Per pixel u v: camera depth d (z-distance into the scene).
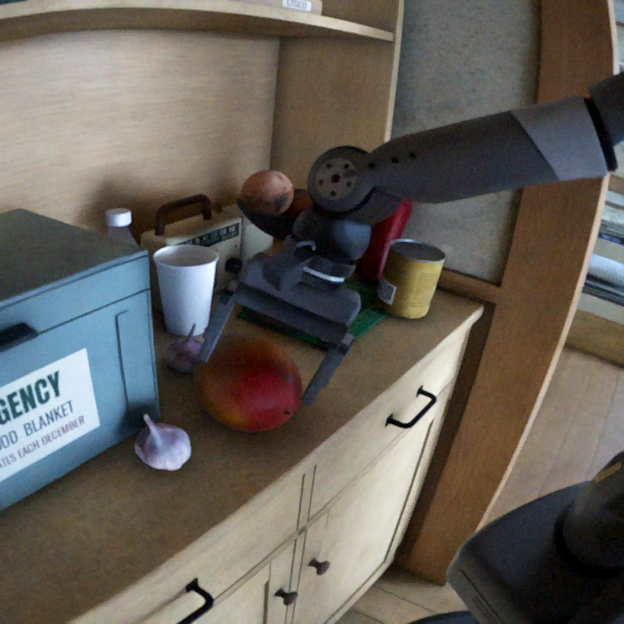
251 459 0.542
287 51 0.951
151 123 0.802
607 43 0.629
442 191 0.425
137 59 0.721
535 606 0.424
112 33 0.658
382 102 0.888
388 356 0.754
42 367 0.426
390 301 0.851
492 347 0.990
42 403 0.437
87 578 0.372
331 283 0.494
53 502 0.447
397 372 0.717
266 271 0.432
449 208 0.951
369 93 0.895
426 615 1.221
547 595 0.436
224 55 0.858
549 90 0.743
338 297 0.500
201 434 0.571
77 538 0.412
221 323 0.530
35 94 0.608
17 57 0.549
